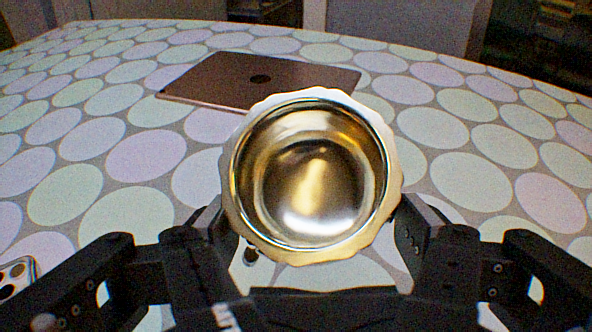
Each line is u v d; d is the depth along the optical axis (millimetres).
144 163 325
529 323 76
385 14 715
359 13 734
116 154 336
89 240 248
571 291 59
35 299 56
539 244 80
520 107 446
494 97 463
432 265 65
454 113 417
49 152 337
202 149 345
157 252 92
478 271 61
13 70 553
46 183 297
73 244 243
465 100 447
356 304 63
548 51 3375
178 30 658
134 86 458
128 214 273
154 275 88
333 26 774
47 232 249
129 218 270
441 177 321
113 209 276
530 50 3296
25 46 680
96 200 283
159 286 89
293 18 2662
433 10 671
